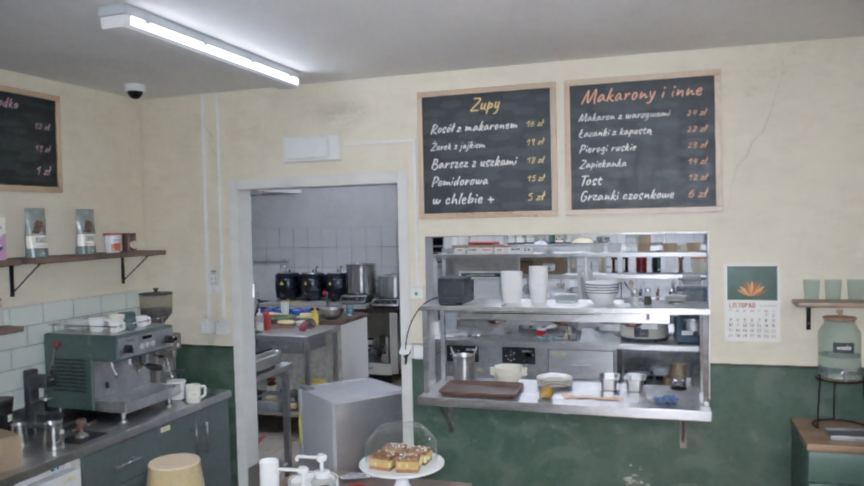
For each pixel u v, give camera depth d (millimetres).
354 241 8950
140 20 2532
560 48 3282
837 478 2842
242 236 4163
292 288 8925
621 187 3465
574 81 3507
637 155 3437
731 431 3360
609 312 3403
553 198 3559
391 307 8358
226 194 4157
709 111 3331
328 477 2207
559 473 3618
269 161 4063
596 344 5379
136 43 3008
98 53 3158
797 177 3237
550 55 3418
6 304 3410
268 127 4058
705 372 3291
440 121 3733
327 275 8739
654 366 5859
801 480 3027
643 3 2615
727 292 3344
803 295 3246
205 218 4192
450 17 2749
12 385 3428
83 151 3886
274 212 9287
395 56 3371
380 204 8830
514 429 3682
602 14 2748
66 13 2561
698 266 5867
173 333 4069
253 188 4091
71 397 3488
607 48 3298
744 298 3322
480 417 3735
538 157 3584
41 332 3598
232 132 4131
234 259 4143
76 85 3836
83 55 3185
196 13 2613
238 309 4147
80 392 3469
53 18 2616
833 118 3183
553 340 5523
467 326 6343
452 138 3717
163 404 3776
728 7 2679
